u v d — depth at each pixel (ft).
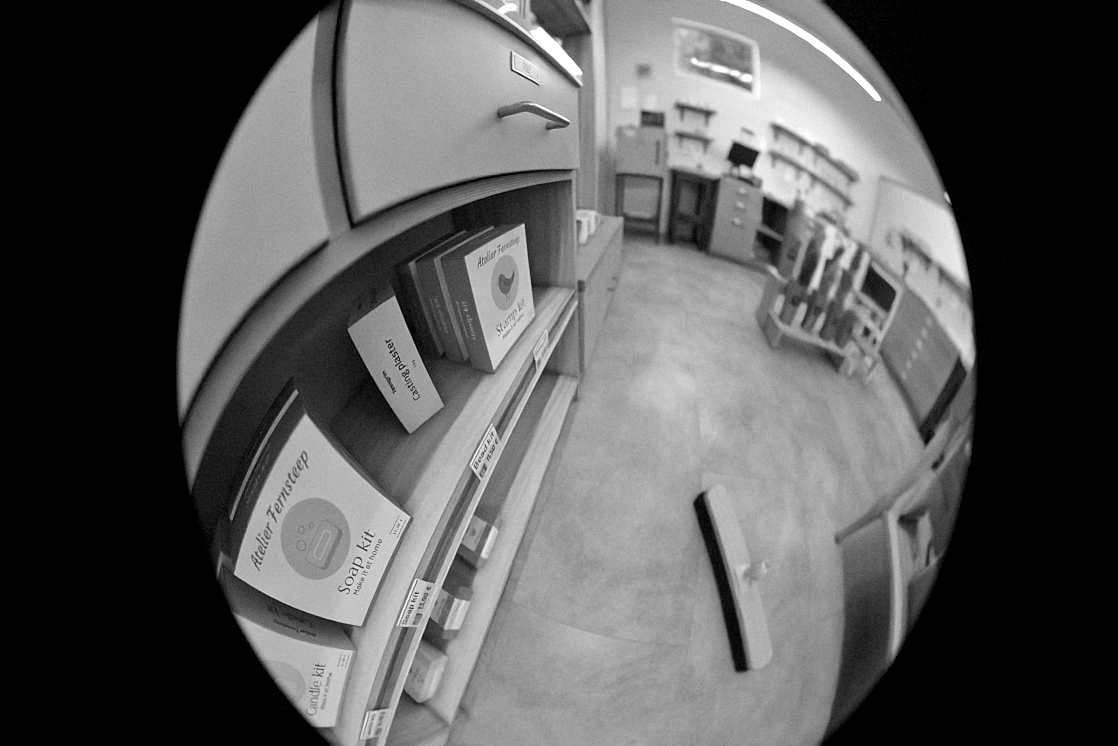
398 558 0.574
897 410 1.697
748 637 0.789
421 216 0.441
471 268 0.909
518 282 1.314
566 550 1.679
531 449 1.997
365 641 0.283
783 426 2.280
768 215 6.300
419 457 0.894
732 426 2.395
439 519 0.717
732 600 1.097
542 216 1.616
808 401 2.491
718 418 2.494
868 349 2.187
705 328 3.789
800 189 4.860
